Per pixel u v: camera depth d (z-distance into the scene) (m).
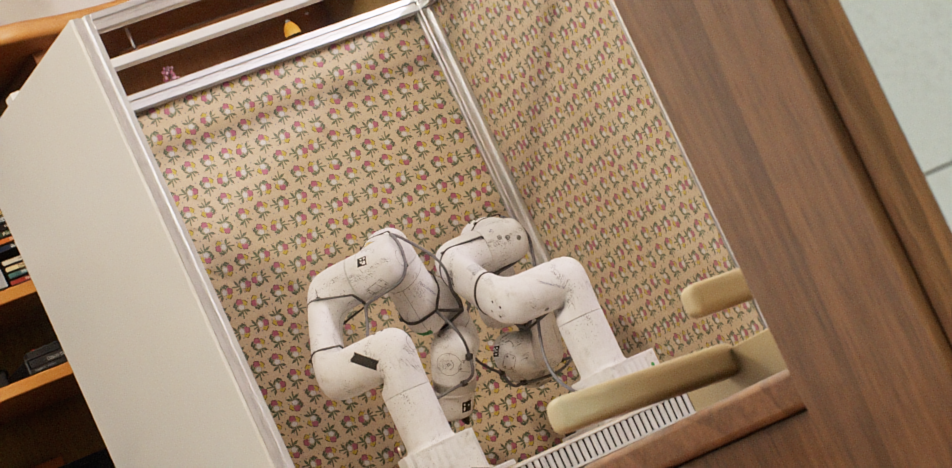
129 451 4.806
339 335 4.587
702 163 1.299
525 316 4.588
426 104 5.336
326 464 5.053
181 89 5.117
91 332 4.760
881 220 1.196
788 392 1.499
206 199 5.108
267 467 4.271
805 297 1.263
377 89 5.305
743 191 1.277
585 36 4.919
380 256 4.595
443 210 5.287
